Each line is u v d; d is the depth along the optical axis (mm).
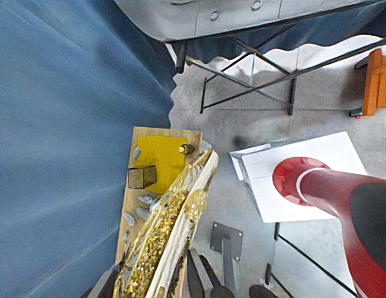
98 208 557
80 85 405
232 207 1033
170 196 103
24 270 333
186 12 507
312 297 820
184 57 525
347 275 767
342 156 361
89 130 462
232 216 1029
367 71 725
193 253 74
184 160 391
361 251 135
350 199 170
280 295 882
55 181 382
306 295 831
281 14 391
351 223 154
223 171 1077
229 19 445
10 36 273
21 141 303
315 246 829
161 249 66
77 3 369
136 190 455
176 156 400
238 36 773
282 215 405
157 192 418
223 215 1056
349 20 613
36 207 346
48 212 389
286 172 389
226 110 1099
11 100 298
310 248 838
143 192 443
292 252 872
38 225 376
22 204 315
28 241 353
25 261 338
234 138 1060
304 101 897
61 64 360
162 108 1027
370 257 126
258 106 1006
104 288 52
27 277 337
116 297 61
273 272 905
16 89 300
